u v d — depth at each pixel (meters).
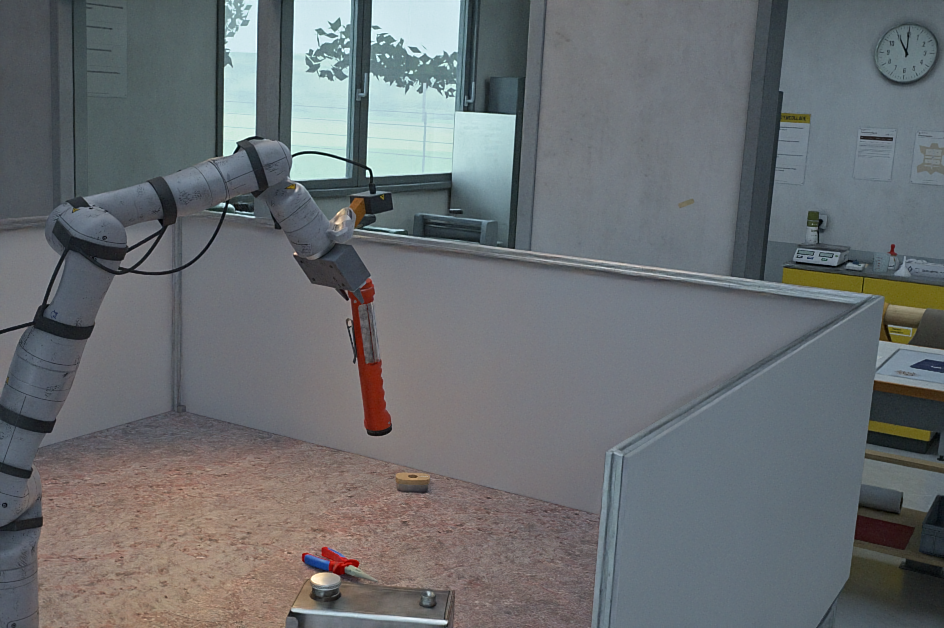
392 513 2.517
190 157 4.688
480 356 2.684
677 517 1.244
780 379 1.560
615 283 2.477
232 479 2.681
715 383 2.390
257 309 3.029
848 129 6.573
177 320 3.167
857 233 6.628
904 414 3.969
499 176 6.330
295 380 2.994
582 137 2.585
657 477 1.166
